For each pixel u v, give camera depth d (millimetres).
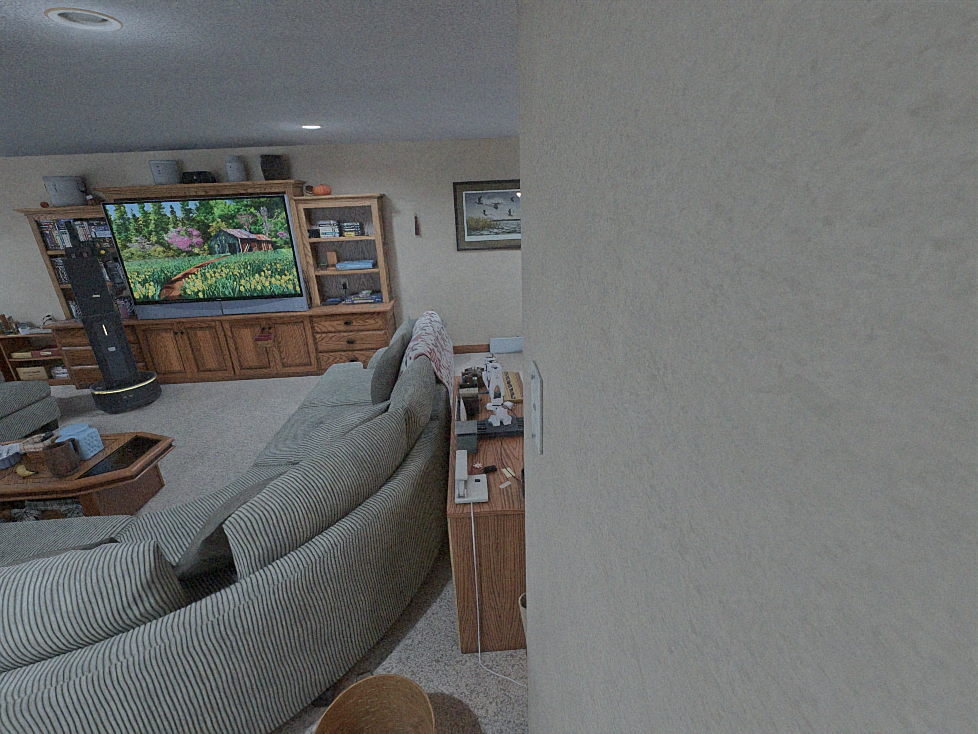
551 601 665
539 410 639
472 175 4686
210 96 2406
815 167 122
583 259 371
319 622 1486
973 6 83
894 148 100
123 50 1673
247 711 1378
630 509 290
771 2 136
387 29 1582
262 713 1414
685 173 194
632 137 251
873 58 104
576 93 363
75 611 1131
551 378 556
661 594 247
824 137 119
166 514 1997
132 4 1308
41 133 3251
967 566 90
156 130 3334
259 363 4759
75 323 4511
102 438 2844
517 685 1696
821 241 122
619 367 296
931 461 96
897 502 104
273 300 4544
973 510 88
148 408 4239
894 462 104
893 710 108
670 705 243
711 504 188
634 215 254
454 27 1591
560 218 451
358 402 3075
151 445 2873
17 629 1091
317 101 2632
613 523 329
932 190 92
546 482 647
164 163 4266
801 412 133
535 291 648
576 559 468
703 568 198
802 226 128
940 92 90
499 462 1845
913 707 103
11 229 4632
